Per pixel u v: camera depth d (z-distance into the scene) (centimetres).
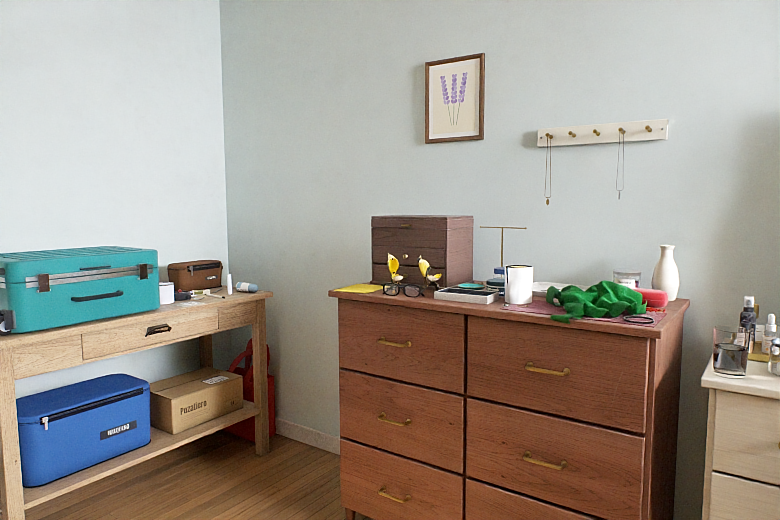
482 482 158.1
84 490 222.8
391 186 224.2
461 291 170.1
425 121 210.9
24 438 179.5
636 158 170.5
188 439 219.7
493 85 195.3
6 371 165.5
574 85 179.3
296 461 246.7
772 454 118.0
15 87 204.4
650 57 165.9
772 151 150.7
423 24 209.3
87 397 197.7
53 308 175.5
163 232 256.7
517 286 155.7
